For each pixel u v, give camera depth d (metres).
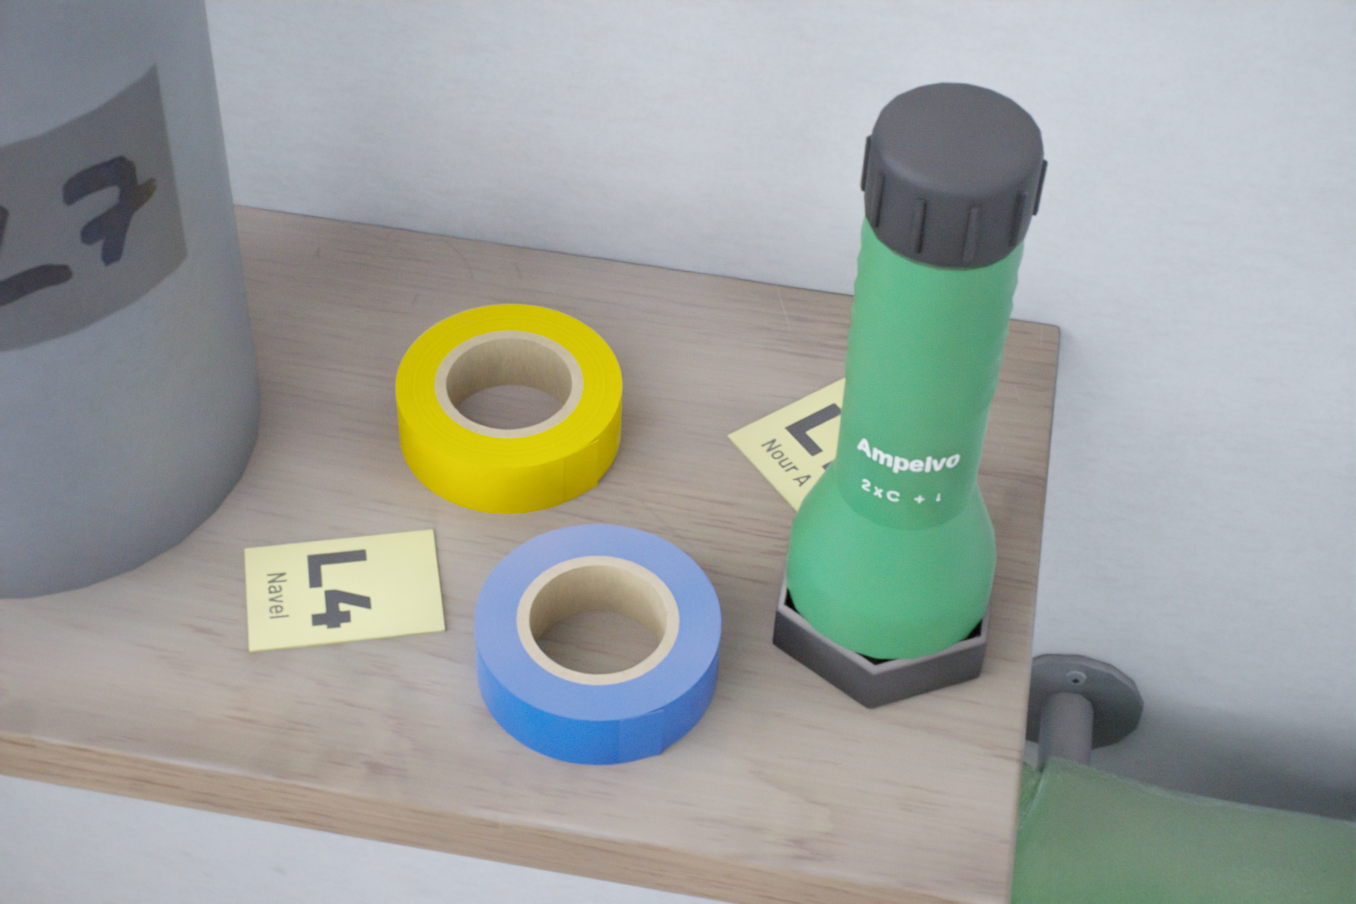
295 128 0.685
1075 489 0.736
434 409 0.629
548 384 0.657
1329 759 0.811
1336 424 0.695
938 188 0.477
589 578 0.597
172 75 0.530
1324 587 0.748
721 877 0.564
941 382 0.518
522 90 0.659
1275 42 0.601
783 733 0.582
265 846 0.986
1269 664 0.780
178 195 0.551
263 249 0.698
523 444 0.621
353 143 0.685
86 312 0.544
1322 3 0.590
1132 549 0.751
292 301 0.683
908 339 0.510
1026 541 0.627
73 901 1.052
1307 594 0.751
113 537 0.600
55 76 0.497
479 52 0.652
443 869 0.973
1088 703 0.805
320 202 0.705
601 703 0.564
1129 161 0.638
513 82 0.657
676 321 0.682
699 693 0.575
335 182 0.698
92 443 0.574
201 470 0.611
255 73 0.673
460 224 0.701
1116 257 0.663
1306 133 0.620
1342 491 0.715
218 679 0.589
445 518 0.627
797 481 0.639
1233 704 0.799
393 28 0.651
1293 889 0.743
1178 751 0.823
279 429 0.648
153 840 1.000
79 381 0.557
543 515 0.629
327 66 0.666
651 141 0.664
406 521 0.626
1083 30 0.609
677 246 0.691
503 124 0.669
